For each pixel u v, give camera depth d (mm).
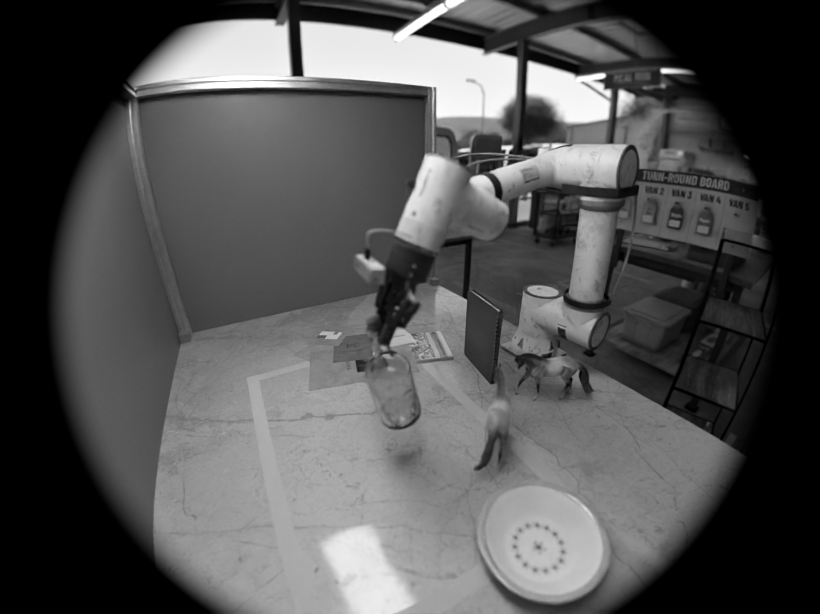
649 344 2004
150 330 852
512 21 5558
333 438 747
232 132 1067
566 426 761
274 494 606
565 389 836
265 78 1021
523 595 397
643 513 535
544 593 399
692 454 643
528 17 5310
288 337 1199
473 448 713
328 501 596
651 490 578
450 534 534
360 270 508
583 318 837
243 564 475
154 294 963
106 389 514
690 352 1861
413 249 498
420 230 484
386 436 751
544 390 890
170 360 979
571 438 725
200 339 1191
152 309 912
